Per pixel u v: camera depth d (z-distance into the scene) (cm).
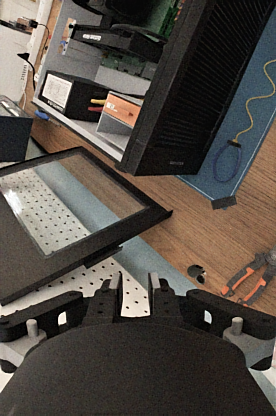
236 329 9.7
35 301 36.3
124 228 50.8
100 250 43.4
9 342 9.0
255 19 33.9
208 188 49.5
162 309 10.5
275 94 38.1
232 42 33.6
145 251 64.0
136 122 34.3
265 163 41.5
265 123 40.3
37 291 40.8
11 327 9.1
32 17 162.2
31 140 101.5
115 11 43.0
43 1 79.5
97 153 70.6
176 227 55.9
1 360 8.9
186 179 52.6
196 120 43.0
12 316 10.1
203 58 31.4
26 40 99.1
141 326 5.3
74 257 42.9
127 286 47.5
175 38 28.3
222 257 49.2
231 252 47.8
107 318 9.2
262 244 43.4
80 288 45.6
